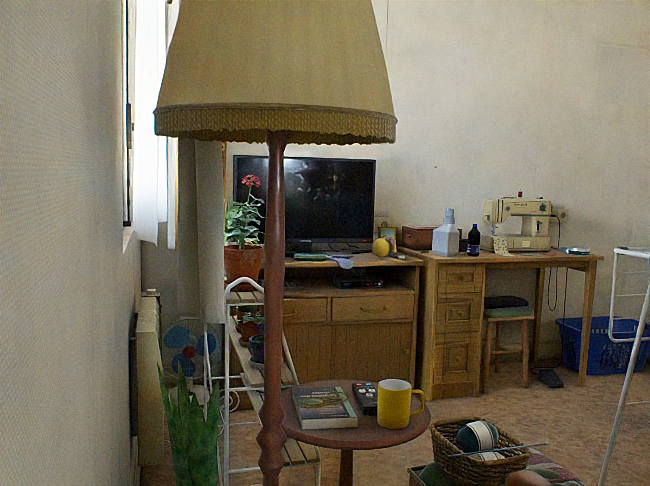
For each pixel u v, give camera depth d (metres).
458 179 3.476
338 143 1.216
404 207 3.403
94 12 0.852
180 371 1.546
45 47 0.480
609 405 3.020
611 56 3.663
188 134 1.145
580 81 3.623
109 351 1.090
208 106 0.847
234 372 2.797
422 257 3.043
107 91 1.075
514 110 3.522
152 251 3.051
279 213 1.045
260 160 2.913
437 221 3.471
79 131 0.690
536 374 3.476
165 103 0.912
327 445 1.306
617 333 3.411
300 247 3.044
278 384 1.086
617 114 3.725
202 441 1.388
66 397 0.580
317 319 2.874
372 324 2.977
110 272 1.128
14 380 0.371
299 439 1.336
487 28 3.412
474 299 3.016
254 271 1.708
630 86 3.728
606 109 3.698
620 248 1.855
